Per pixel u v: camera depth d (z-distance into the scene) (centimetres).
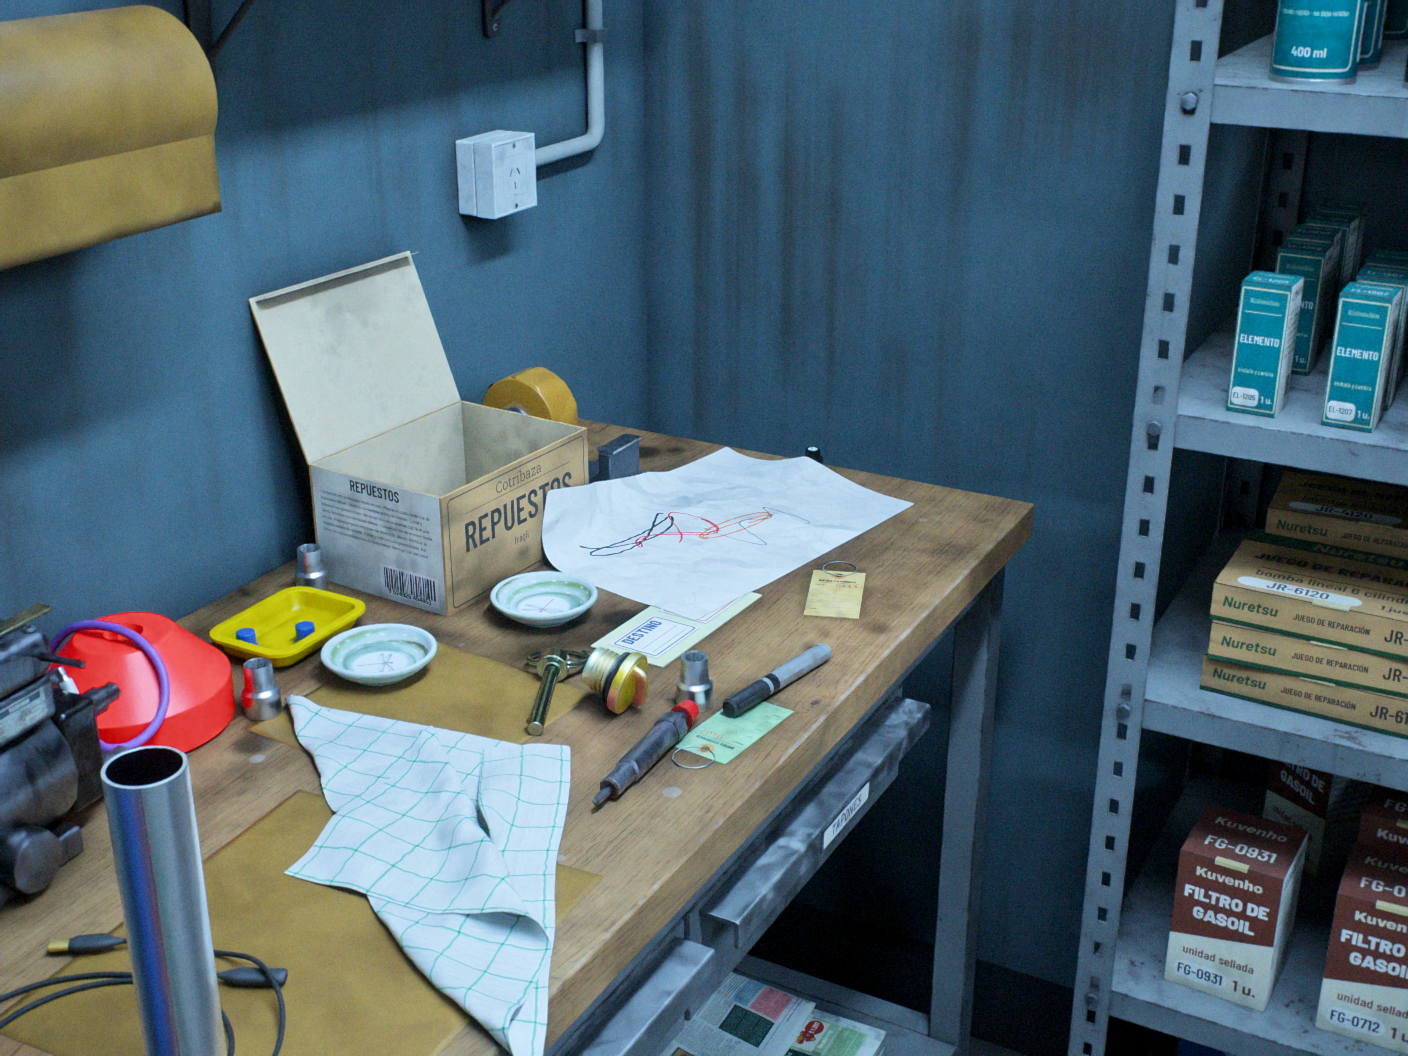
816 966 243.0
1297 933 172.9
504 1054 101.0
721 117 204.6
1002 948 226.1
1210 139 177.9
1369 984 155.2
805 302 207.6
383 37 164.3
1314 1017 160.8
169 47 122.4
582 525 169.2
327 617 153.0
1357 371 136.2
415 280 171.7
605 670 135.8
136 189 121.4
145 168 121.8
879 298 202.6
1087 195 186.2
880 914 234.1
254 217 153.4
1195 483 191.4
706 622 152.6
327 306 161.8
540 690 137.9
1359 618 144.1
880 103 194.2
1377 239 173.3
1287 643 147.8
